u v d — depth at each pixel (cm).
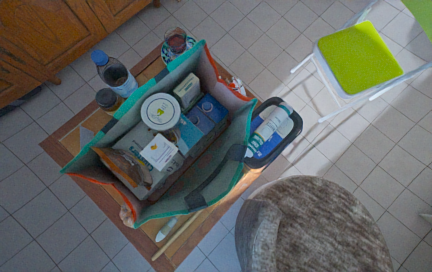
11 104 168.8
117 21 168.7
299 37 194.0
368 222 120.2
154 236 88.5
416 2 124.6
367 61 140.6
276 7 199.4
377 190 169.2
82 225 158.6
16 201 161.2
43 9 132.6
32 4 128.6
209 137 88.3
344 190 124.8
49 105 175.5
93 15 152.6
